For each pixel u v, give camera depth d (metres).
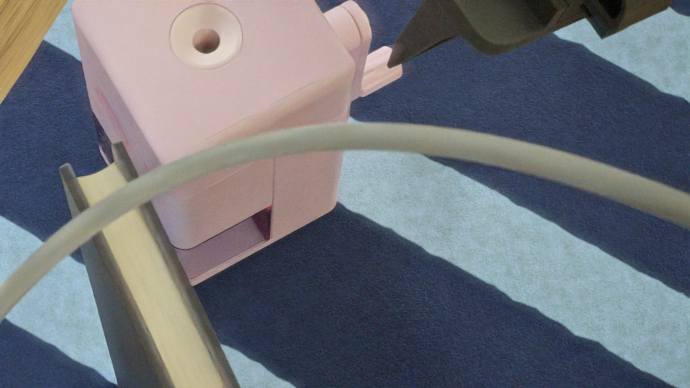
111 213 0.292
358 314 0.595
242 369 0.590
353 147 0.273
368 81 0.601
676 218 0.245
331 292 0.599
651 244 0.601
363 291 0.599
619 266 0.598
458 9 0.411
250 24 0.509
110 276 0.392
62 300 0.602
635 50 0.625
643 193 0.247
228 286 0.601
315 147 0.276
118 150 0.402
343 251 0.604
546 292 0.595
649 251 0.600
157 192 0.289
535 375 0.587
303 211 0.591
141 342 0.387
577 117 0.617
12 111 0.626
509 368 0.588
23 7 0.643
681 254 0.599
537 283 0.596
